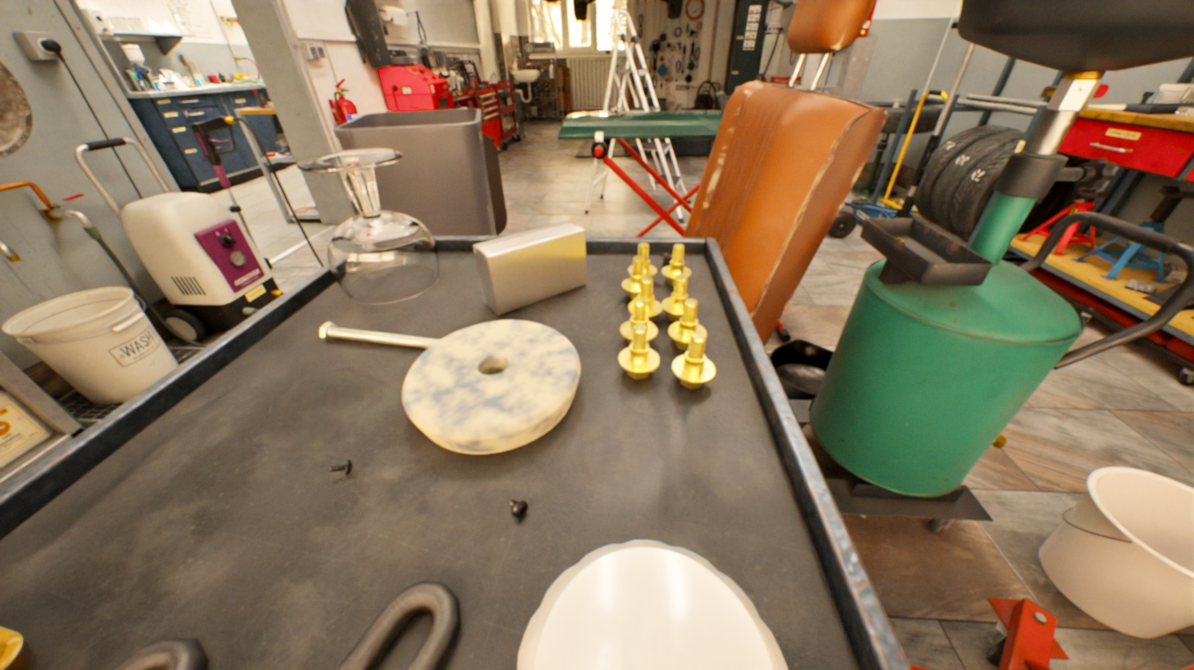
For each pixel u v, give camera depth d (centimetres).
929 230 84.4
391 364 35.2
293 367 35.1
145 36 387.5
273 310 40.2
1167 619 79.9
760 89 92.6
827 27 66.9
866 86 348.9
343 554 21.6
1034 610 77.8
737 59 491.7
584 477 25.4
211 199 174.4
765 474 25.3
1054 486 116.1
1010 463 122.9
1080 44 54.1
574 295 44.8
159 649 17.1
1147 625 82.7
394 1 355.0
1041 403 143.3
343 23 295.7
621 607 10.8
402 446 27.7
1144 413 138.5
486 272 39.6
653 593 11.1
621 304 43.0
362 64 317.8
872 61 338.7
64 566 21.3
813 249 71.8
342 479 25.6
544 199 362.0
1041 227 204.9
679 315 38.5
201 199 170.3
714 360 34.8
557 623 10.7
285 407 31.0
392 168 156.8
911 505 100.7
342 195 299.5
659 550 12.3
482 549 21.7
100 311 151.5
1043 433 132.2
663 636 10.2
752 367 32.7
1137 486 91.3
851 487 105.2
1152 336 161.2
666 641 10.1
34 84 142.2
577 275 45.3
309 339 38.6
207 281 169.6
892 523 107.9
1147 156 156.2
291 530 22.8
